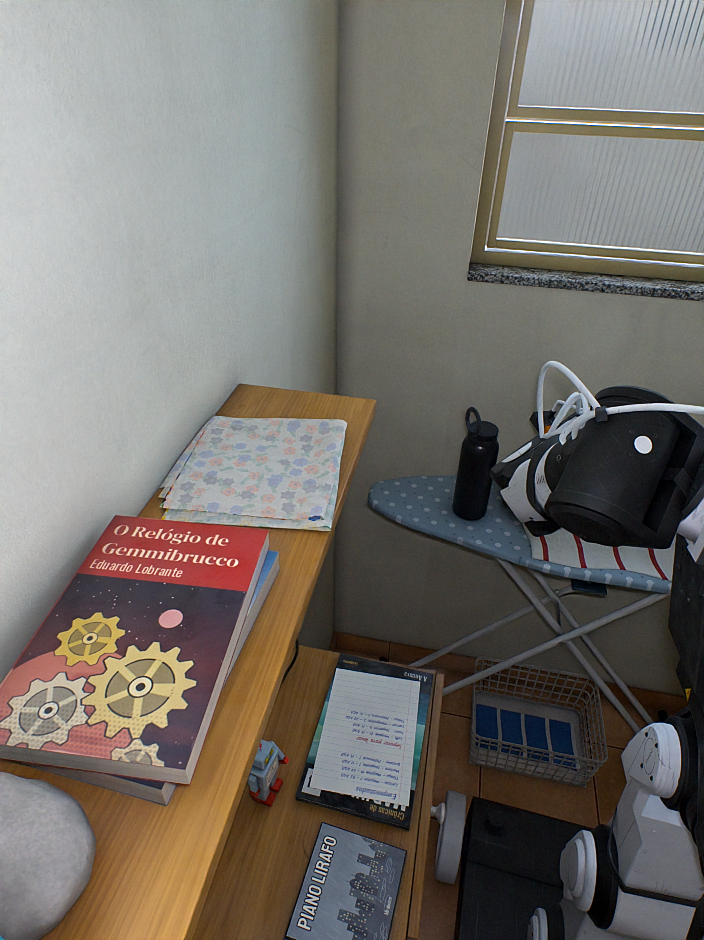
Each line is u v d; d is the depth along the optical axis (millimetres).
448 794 1504
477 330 1319
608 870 912
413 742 948
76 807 336
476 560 1711
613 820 949
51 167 407
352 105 1119
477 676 1578
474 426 1211
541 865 1367
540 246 1253
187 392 662
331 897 778
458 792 1534
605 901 900
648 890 873
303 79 901
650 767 752
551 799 1672
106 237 478
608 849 919
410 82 1079
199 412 701
